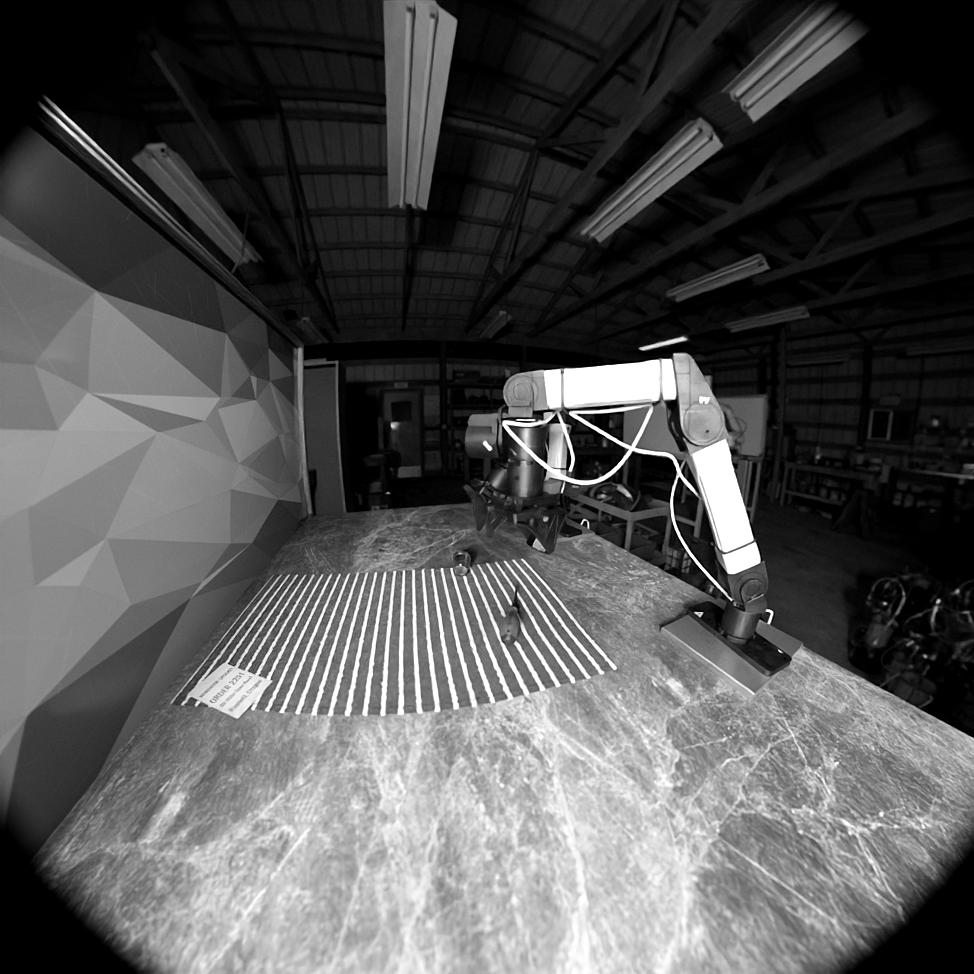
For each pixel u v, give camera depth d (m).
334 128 1.894
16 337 0.112
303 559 0.751
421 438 6.675
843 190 1.520
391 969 0.081
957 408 2.337
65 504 0.167
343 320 5.469
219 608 0.439
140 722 0.202
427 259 4.266
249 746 0.223
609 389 0.381
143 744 0.181
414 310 5.628
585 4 0.828
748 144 1.592
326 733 0.266
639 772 0.222
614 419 8.270
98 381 0.202
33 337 0.125
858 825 0.110
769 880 0.103
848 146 0.868
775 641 0.352
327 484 2.085
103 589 0.201
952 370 2.309
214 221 1.262
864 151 0.809
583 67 1.306
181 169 0.823
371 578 0.671
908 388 2.992
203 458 0.439
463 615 0.542
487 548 0.873
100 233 0.164
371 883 0.129
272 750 0.227
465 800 0.208
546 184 2.983
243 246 1.451
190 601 0.358
